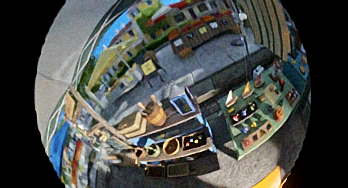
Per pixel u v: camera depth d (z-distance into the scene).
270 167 0.399
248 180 0.540
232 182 0.678
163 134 1.928
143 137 1.467
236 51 1.539
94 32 0.746
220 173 0.883
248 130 0.570
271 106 0.495
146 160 1.073
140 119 1.089
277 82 0.541
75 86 1.202
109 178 1.609
